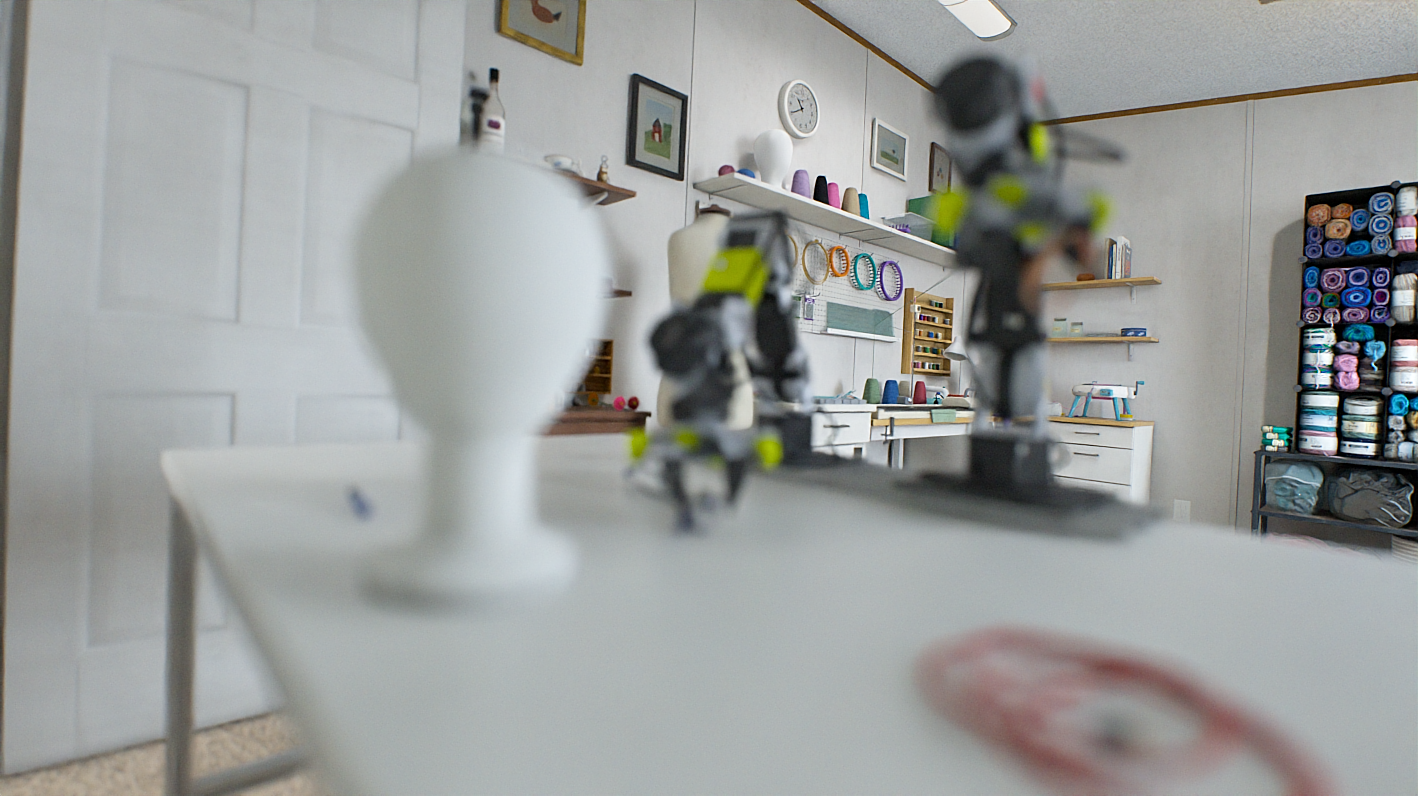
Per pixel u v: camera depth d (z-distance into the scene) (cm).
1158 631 40.3
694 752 25.3
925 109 386.3
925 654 35.5
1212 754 25.8
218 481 74.3
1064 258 56.4
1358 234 294.4
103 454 134.2
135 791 125.8
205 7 142.6
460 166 38.8
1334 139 318.4
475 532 42.1
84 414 131.7
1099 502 74.2
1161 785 24.2
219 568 49.4
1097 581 50.6
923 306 380.2
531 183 40.1
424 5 173.0
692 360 69.4
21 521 125.8
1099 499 74.4
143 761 135.2
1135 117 383.8
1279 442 301.1
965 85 56.1
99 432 133.8
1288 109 331.8
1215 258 353.6
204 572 146.0
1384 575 55.4
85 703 132.8
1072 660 35.4
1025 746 26.6
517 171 40.1
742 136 280.9
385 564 40.7
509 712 27.5
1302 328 307.0
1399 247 276.3
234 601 43.7
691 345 68.0
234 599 43.7
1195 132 361.6
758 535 61.1
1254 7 264.4
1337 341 293.7
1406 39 271.5
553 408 44.8
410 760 23.8
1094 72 344.4
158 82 137.6
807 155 311.7
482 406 40.3
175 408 141.8
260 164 150.3
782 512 72.2
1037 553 58.7
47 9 125.5
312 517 59.7
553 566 43.0
